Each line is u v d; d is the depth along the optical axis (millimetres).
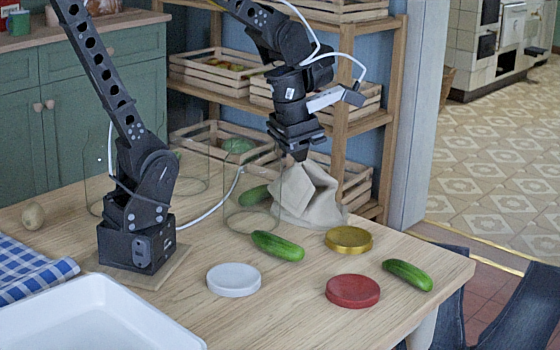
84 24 916
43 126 2407
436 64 2754
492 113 4615
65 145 2520
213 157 3035
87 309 956
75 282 939
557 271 2651
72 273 1025
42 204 1267
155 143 1026
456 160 3754
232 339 922
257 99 2743
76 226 1194
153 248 1025
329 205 1274
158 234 1036
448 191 3360
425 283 1040
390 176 2846
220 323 955
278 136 1211
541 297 2469
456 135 4143
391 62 2730
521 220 3091
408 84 2690
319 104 1197
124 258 1045
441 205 3207
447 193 3337
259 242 1137
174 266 1073
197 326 945
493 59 4899
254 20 1066
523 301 2443
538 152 3950
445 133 4165
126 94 965
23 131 2353
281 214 1262
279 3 2582
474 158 3798
